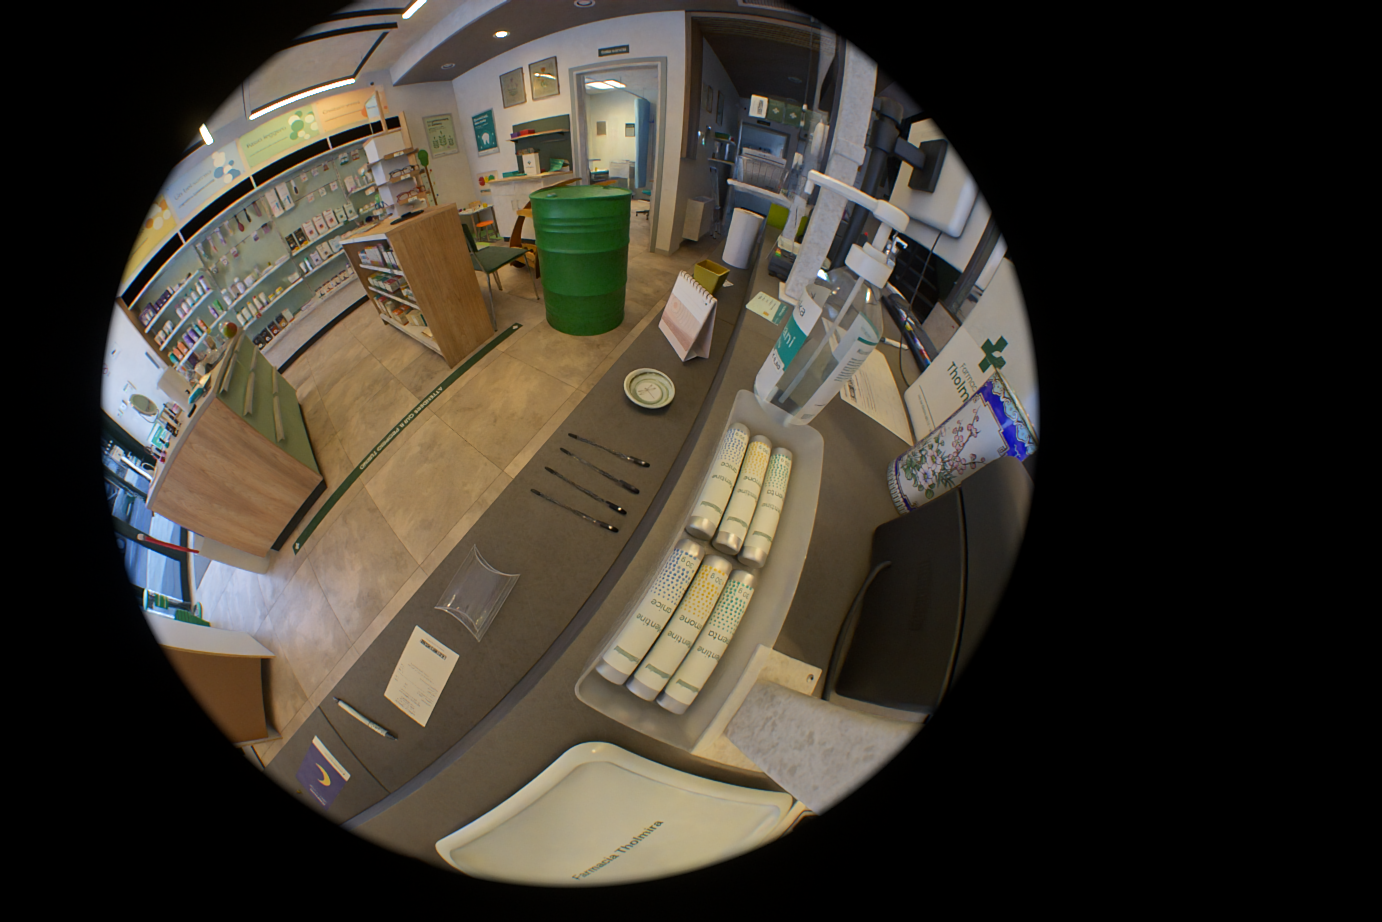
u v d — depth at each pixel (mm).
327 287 2052
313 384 1751
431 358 1722
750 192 511
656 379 494
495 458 1238
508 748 78
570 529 358
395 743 148
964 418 59
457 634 272
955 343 94
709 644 98
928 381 146
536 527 363
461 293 1401
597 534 352
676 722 83
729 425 184
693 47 641
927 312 1087
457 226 1127
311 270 1837
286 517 908
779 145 3313
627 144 3861
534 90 1528
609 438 440
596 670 110
